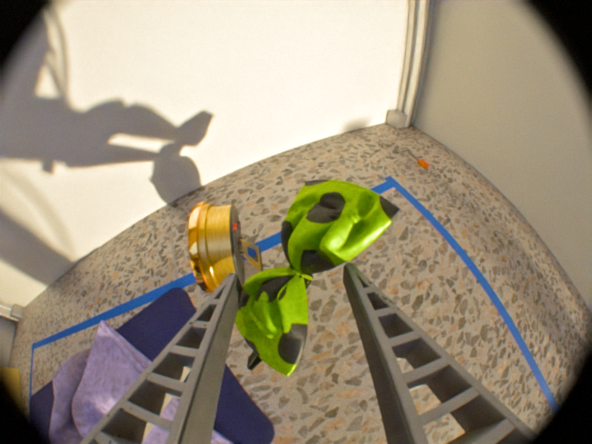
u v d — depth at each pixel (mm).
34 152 83
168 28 106
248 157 306
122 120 156
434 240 193
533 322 84
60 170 128
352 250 77
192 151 248
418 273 173
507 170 192
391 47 229
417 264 180
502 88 127
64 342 126
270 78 219
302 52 202
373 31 195
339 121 332
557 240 106
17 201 85
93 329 151
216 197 278
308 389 123
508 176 194
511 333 93
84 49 63
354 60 237
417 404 92
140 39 98
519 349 77
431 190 243
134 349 138
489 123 190
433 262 177
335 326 156
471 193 230
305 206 99
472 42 122
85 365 105
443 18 132
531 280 116
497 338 99
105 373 104
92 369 101
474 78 167
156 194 261
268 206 254
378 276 180
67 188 150
